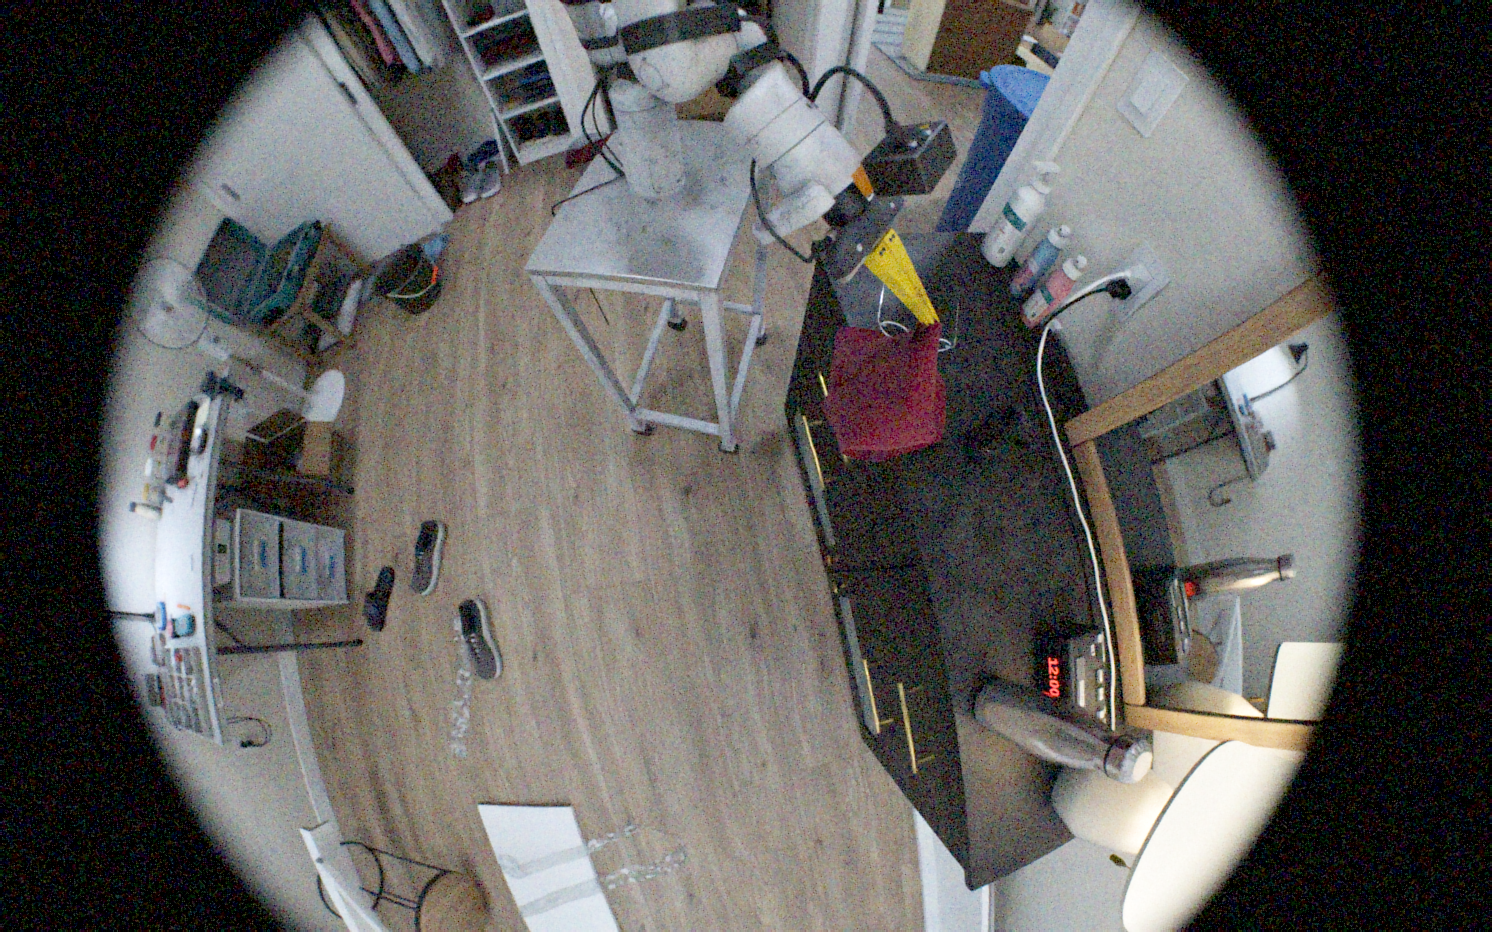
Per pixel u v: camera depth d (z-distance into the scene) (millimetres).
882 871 1036
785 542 1320
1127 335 438
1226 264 237
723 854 1081
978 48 1729
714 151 637
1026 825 398
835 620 1259
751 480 1369
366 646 1261
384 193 1361
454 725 1195
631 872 1065
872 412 498
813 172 272
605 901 1013
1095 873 471
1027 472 518
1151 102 220
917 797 631
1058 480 514
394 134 1139
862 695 1015
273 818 744
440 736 1183
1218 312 273
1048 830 391
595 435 1422
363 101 899
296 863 718
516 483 1393
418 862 982
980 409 541
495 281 1615
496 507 1375
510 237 1680
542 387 1475
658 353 1487
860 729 1068
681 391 1448
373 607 1234
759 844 1088
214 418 711
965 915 740
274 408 1365
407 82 1233
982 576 489
